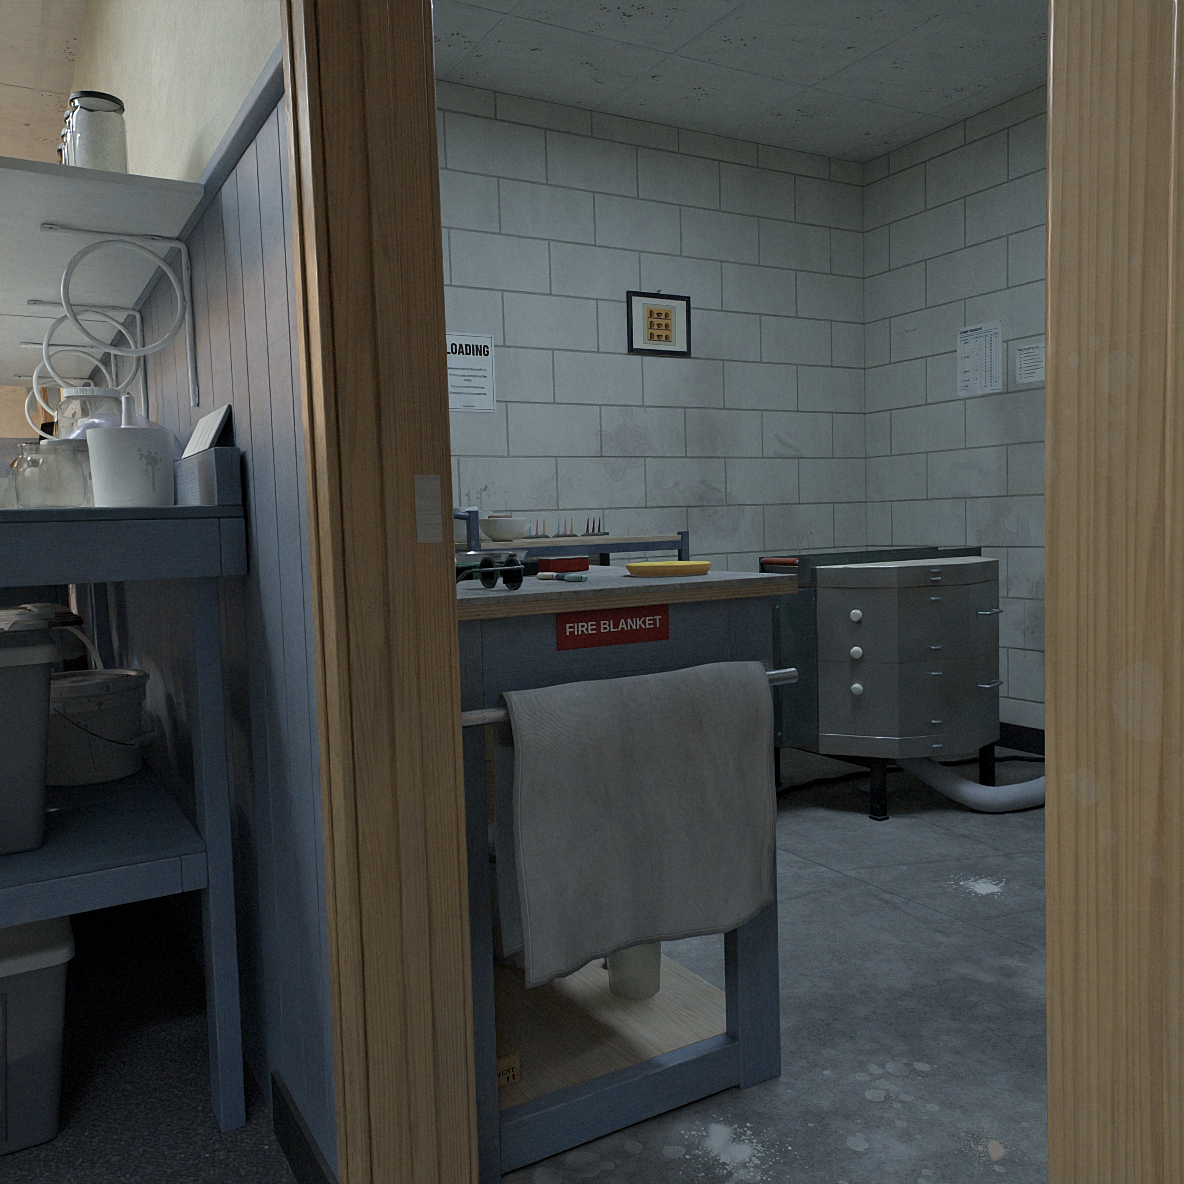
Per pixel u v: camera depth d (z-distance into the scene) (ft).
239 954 6.179
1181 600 1.091
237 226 5.046
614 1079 5.329
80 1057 6.305
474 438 12.233
